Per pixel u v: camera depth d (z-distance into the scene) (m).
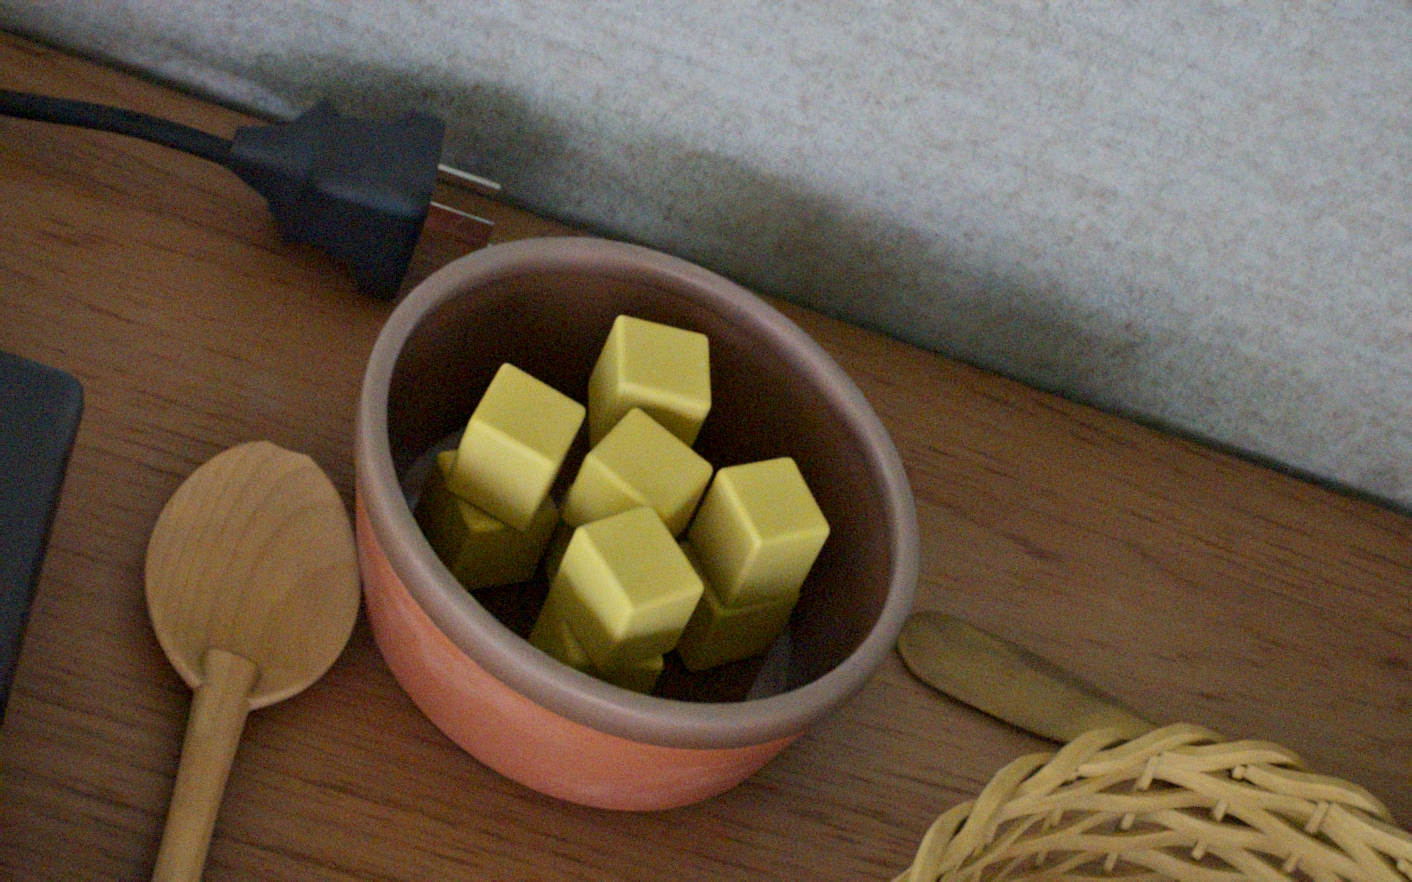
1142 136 1.032
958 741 0.994
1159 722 1.023
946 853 0.864
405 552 0.902
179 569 0.931
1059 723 1.004
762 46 1.023
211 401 0.978
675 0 1.015
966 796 0.984
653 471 0.939
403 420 0.961
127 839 0.888
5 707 0.859
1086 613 1.039
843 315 1.083
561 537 0.961
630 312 0.994
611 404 0.957
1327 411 1.091
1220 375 1.086
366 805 0.917
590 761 0.915
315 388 0.993
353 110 1.049
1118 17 1.007
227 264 1.009
